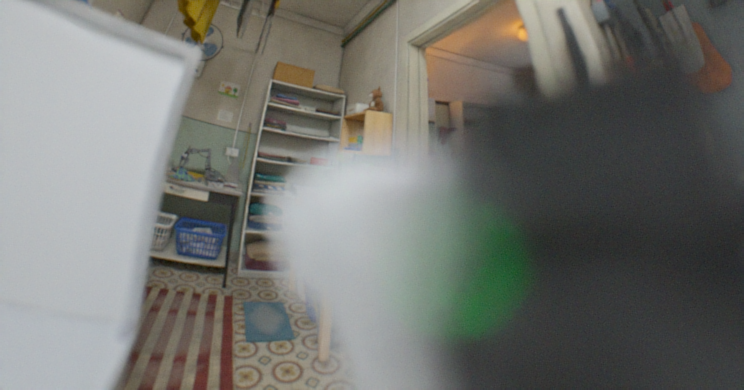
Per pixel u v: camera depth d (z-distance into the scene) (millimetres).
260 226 1544
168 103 529
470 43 2801
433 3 1724
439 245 56
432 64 2873
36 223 198
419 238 72
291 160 2018
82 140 351
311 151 2334
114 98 447
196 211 1508
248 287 1098
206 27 1620
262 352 564
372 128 1564
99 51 468
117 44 508
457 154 74
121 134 419
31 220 194
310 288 118
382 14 2447
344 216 87
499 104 65
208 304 791
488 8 1362
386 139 1568
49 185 254
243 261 1367
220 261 1162
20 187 210
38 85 328
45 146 286
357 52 2712
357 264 62
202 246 1179
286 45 2821
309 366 536
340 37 3247
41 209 219
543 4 951
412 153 113
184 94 545
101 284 214
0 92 255
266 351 576
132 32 528
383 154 129
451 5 1511
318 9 2906
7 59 291
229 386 345
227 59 2386
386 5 2339
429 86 2691
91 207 292
